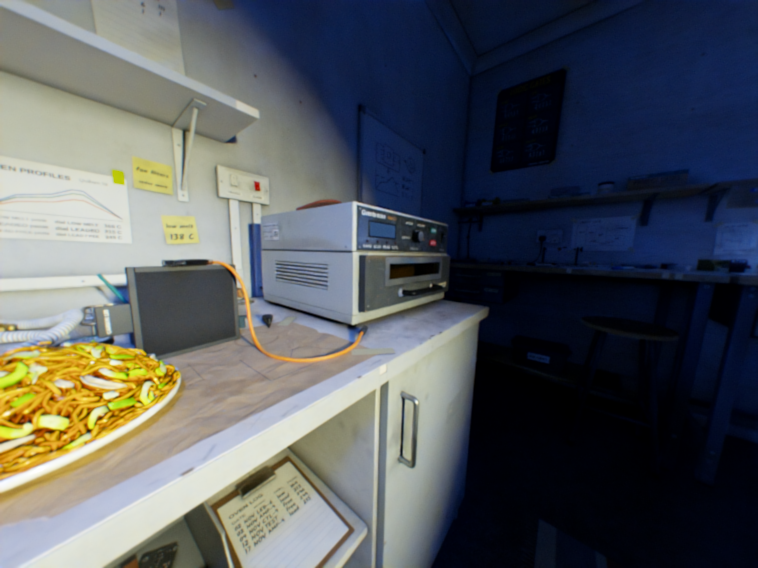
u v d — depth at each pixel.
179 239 0.651
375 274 0.489
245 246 0.784
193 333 0.366
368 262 0.468
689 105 1.304
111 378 0.209
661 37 1.342
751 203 1.094
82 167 0.516
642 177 1.319
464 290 1.537
